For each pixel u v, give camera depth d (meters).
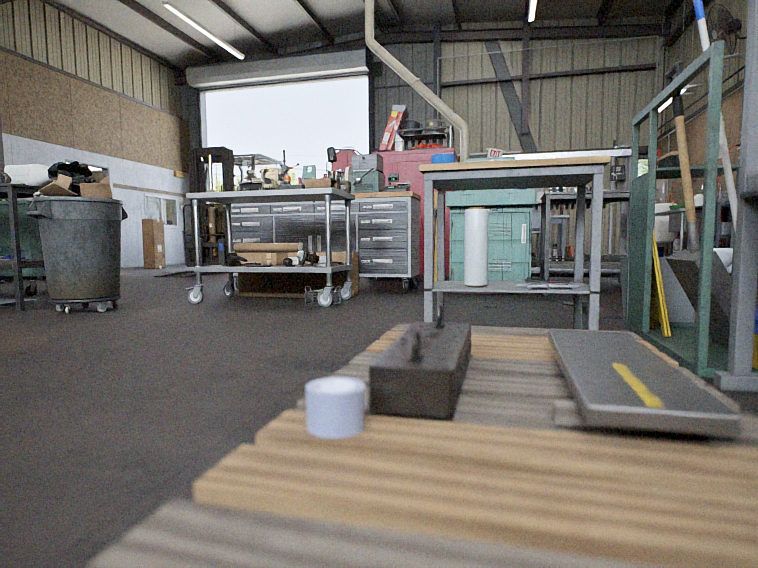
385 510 0.626
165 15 9.720
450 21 10.597
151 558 0.529
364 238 4.661
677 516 0.601
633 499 0.641
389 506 0.629
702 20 1.729
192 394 1.561
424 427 0.897
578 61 10.126
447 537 0.563
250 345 2.310
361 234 4.666
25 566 0.729
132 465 1.061
